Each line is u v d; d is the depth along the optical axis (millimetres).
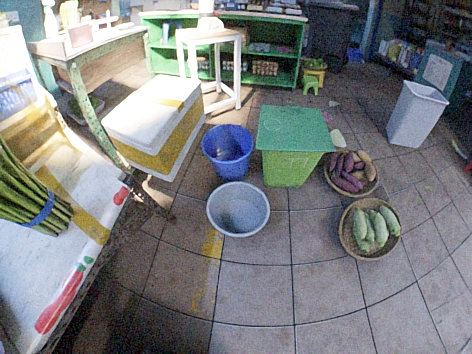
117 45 474
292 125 666
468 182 442
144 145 347
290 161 600
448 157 777
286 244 436
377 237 352
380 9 2947
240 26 1737
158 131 398
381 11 2918
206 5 965
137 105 478
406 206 526
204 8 969
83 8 1123
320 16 2252
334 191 717
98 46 341
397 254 264
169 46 1532
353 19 2247
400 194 620
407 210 498
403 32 3109
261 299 161
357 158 831
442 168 696
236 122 1208
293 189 731
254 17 1419
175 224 415
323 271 288
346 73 2520
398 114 1060
